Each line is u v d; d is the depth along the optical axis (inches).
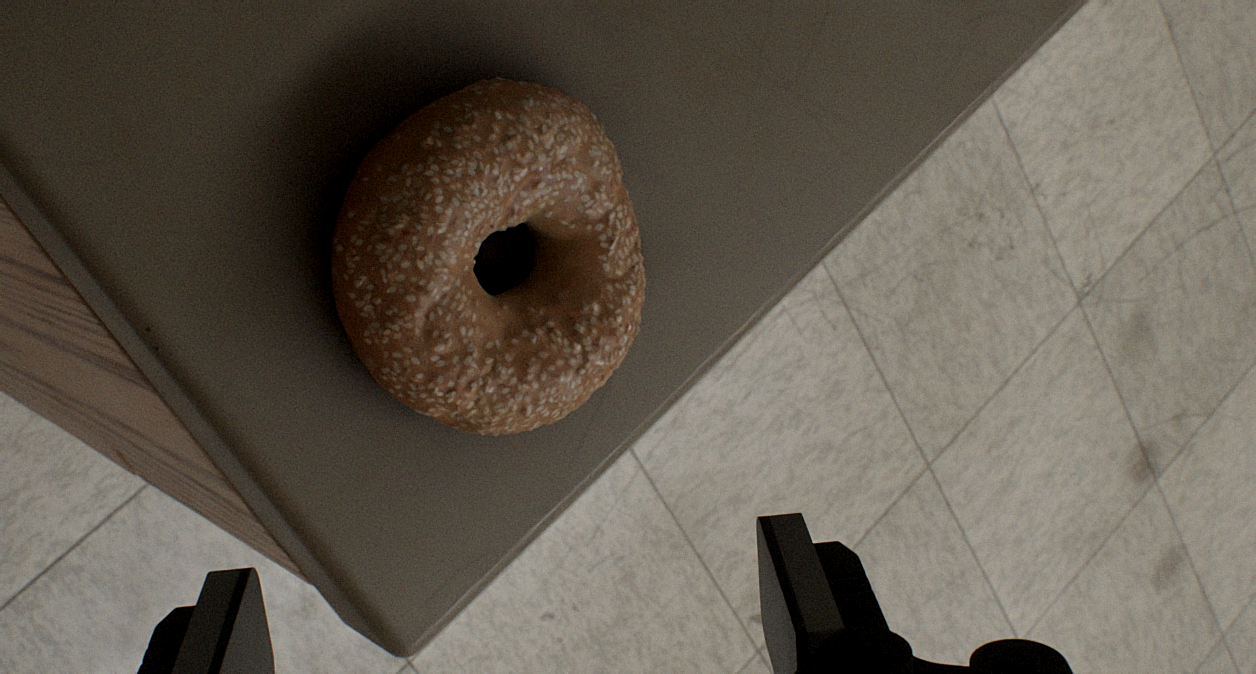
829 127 18.71
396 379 15.13
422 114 15.11
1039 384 76.33
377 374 15.26
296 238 15.12
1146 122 78.02
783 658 8.96
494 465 16.75
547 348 15.63
